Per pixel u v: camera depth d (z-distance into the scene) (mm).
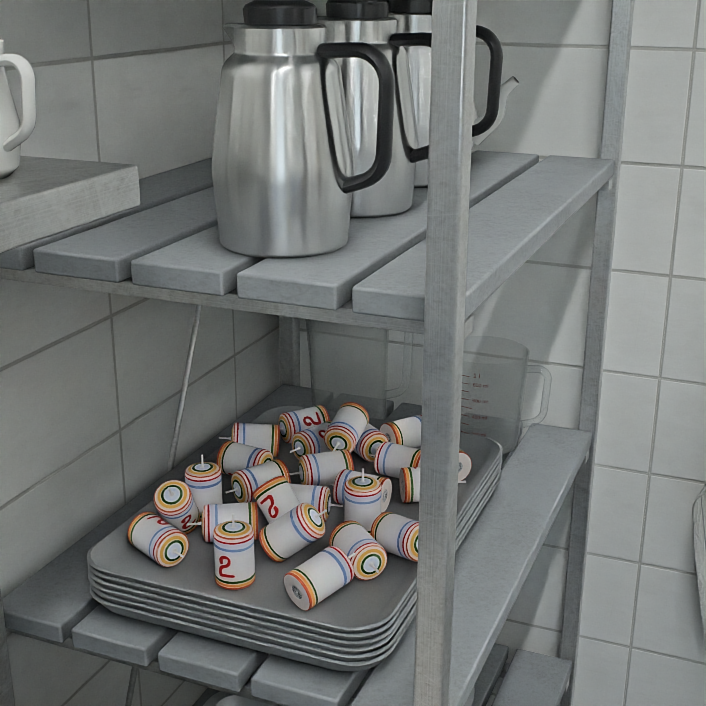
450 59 711
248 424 1325
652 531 1587
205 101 1419
